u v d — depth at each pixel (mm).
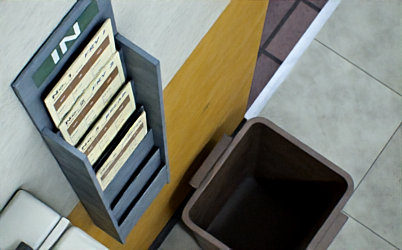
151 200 1460
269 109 2462
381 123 2457
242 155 2174
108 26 877
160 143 1262
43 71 823
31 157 973
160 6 1050
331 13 2519
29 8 727
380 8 2523
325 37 2505
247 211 2398
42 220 987
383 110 2464
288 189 2321
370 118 2459
